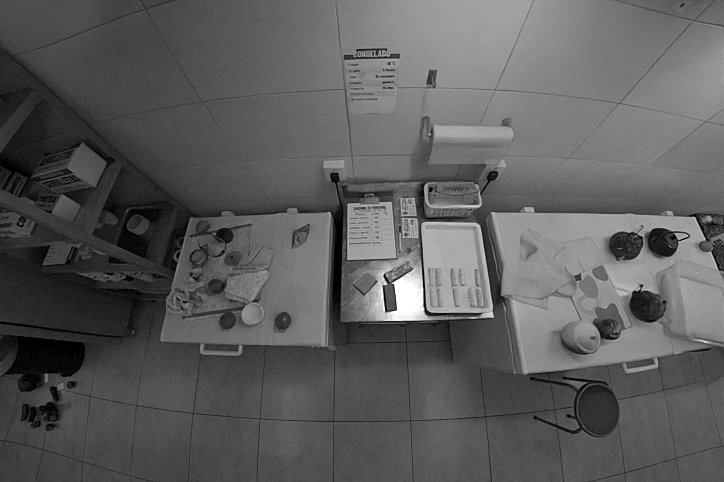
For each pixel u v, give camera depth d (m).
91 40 0.450
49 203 0.658
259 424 1.563
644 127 0.747
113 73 0.550
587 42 0.519
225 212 1.201
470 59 0.597
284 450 1.504
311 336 0.971
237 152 0.902
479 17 0.499
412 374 1.673
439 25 0.522
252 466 1.464
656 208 1.277
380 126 0.814
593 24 0.475
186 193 1.132
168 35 0.493
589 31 0.492
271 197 1.198
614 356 0.860
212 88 0.649
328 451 1.503
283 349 1.745
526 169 1.014
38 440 1.430
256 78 0.635
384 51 0.581
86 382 1.629
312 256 1.097
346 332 1.785
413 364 1.697
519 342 0.896
